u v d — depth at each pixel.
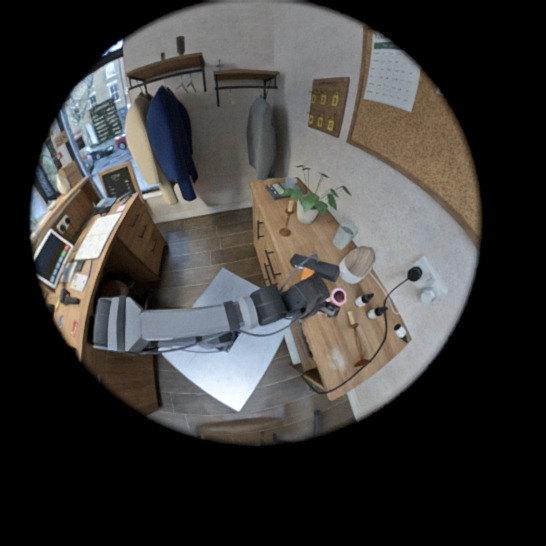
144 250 1.081
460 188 0.147
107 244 0.653
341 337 0.346
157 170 0.874
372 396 0.321
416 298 0.294
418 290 0.275
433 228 0.251
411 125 0.240
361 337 0.332
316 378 0.380
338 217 0.725
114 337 0.105
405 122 0.255
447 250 0.202
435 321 0.195
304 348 0.568
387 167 0.387
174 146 0.808
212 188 1.750
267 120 0.874
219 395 0.262
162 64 0.564
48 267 0.302
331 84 0.475
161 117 0.669
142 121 0.650
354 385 0.219
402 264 0.370
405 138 0.277
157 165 0.883
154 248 1.199
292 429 0.366
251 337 0.417
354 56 0.295
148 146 0.746
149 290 1.123
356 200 0.578
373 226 0.502
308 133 0.818
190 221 1.881
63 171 0.515
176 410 0.434
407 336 0.280
